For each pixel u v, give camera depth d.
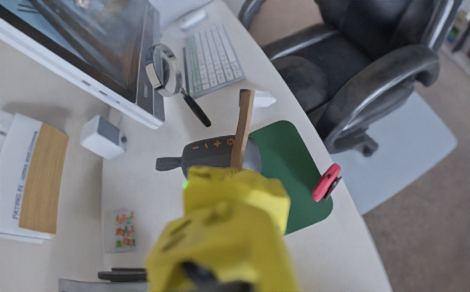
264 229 0.071
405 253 0.653
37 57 0.156
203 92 0.425
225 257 0.073
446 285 0.497
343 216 0.246
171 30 0.664
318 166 0.289
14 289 0.160
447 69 0.892
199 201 0.115
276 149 0.320
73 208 0.346
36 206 0.219
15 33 0.123
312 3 1.625
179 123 0.424
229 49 0.469
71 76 0.197
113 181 0.421
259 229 0.072
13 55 0.275
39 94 0.339
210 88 0.424
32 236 0.201
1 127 0.218
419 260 0.610
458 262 0.512
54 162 0.281
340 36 0.676
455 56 0.861
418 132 0.843
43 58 0.161
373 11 0.466
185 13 0.677
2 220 0.171
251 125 0.361
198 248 0.075
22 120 0.255
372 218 0.782
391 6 0.401
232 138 0.250
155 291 0.060
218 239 0.074
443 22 0.269
